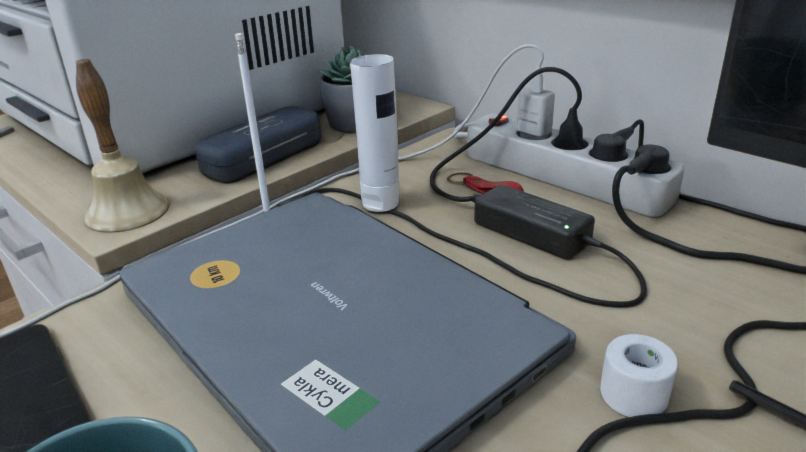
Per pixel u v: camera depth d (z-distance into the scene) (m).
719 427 0.388
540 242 0.568
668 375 0.382
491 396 0.389
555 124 0.814
